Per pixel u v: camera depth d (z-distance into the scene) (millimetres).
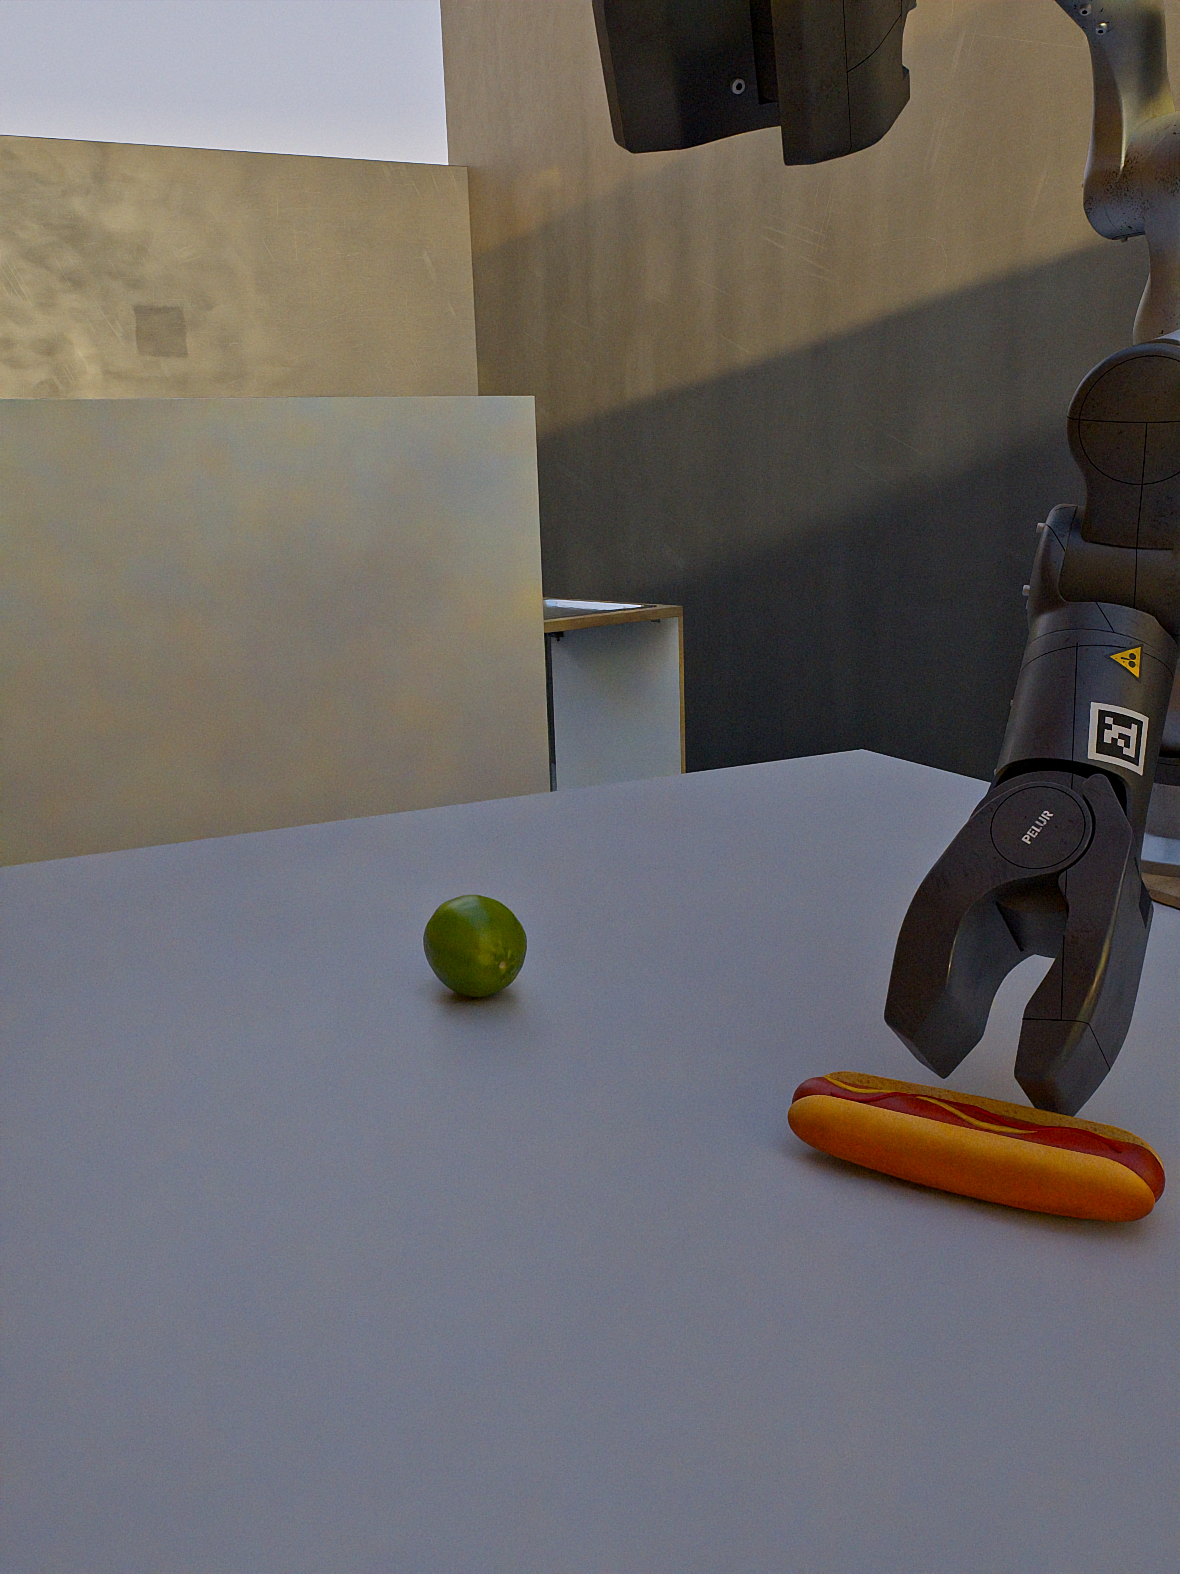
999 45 3000
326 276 5795
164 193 5469
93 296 5430
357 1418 419
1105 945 512
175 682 1620
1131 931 547
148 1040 718
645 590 4887
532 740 1823
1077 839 535
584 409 5169
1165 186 782
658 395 4622
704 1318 463
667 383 4555
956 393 3264
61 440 1521
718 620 4436
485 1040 702
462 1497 384
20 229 5278
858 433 3634
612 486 5029
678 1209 533
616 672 3909
